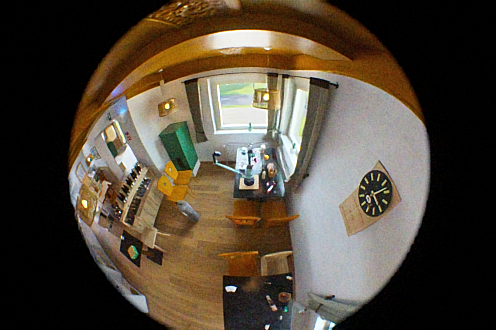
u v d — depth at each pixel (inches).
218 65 58.21
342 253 20.16
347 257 17.18
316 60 27.65
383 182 11.49
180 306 20.98
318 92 29.40
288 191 82.93
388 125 9.53
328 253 27.07
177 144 82.96
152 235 49.84
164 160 85.47
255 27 10.87
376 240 9.70
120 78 10.17
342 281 12.84
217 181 109.19
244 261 47.24
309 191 51.01
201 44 16.66
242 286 29.98
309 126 41.86
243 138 106.01
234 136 104.29
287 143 88.07
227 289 27.06
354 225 19.10
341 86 22.04
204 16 5.76
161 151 80.68
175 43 10.99
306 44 14.85
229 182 108.50
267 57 54.52
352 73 14.37
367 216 15.27
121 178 101.43
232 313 17.40
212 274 50.34
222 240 70.13
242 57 54.83
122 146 175.77
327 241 30.21
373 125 14.43
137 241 35.01
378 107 11.13
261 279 32.61
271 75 61.67
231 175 114.73
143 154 64.35
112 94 13.80
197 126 91.11
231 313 17.34
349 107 21.74
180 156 92.41
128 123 43.79
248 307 20.85
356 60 10.07
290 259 58.35
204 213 85.03
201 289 39.59
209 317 19.50
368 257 9.42
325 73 27.24
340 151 29.31
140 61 10.37
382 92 7.93
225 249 65.31
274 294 26.01
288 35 12.20
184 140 89.59
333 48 11.12
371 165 16.60
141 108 48.89
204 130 98.40
